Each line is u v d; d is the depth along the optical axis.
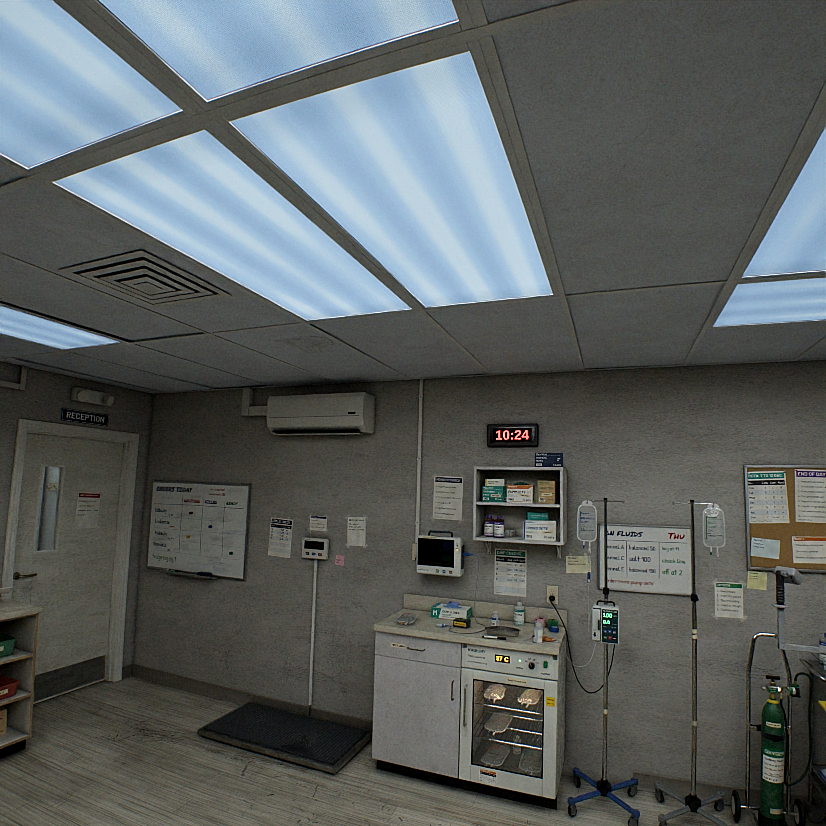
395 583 3.611
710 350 2.770
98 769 2.881
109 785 2.731
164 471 4.543
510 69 0.930
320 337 2.760
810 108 0.971
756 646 2.774
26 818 2.371
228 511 4.204
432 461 3.630
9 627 3.185
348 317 2.400
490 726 2.804
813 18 0.770
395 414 3.783
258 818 2.545
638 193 1.318
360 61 0.915
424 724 2.939
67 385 3.933
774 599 2.774
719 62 0.880
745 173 1.202
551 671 2.727
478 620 3.264
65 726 3.364
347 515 3.815
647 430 3.143
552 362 3.167
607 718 2.774
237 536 4.139
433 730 2.915
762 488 2.860
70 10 0.794
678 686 2.890
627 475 3.151
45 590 3.784
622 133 1.091
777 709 2.475
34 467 3.745
